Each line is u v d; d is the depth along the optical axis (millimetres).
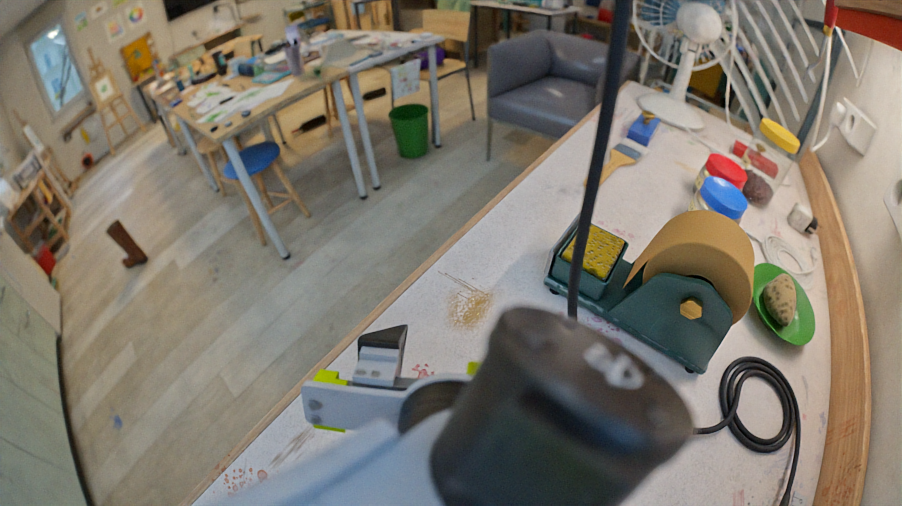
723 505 198
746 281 205
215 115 1126
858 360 201
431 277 374
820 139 489
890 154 199
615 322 318
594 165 137
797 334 286
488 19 3188
